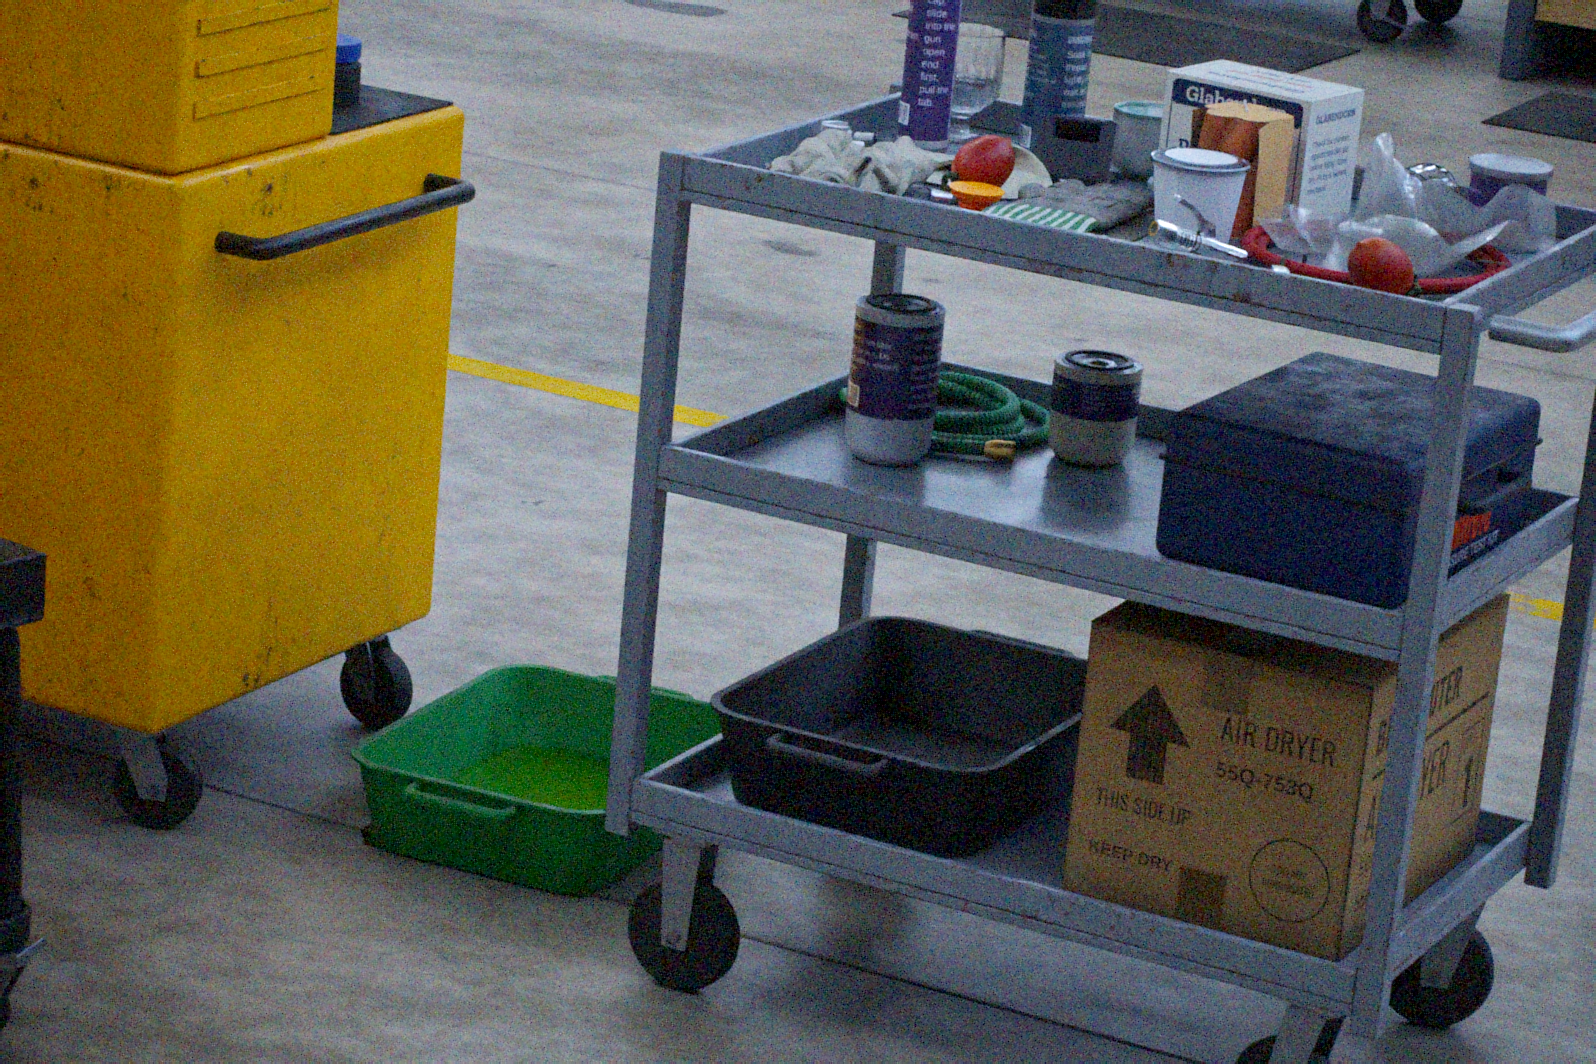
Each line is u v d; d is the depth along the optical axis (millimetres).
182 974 4716
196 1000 4654
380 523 5341
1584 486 4703
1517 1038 4869
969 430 4847
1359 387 4619
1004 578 6306
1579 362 7806
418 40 9642
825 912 5042
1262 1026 4838
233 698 5139
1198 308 7939
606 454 6726
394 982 4745
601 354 7278
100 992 4652
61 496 4989
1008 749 5000
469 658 5772
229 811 5179
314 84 5023
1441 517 4231
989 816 4672
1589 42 10728
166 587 4965
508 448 6710
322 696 5584
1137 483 4758
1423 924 4540
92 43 4836
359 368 5225
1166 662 4497
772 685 4858
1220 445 4443
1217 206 4445
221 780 5273
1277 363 7612
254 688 5173
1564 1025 4916
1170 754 4517
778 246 8109
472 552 6204
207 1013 4625
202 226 4876
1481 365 7724
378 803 5072
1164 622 4540
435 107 5280
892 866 4590
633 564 4654
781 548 6349
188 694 5049
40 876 4940
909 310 4681
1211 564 4479
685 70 9585
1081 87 4779
